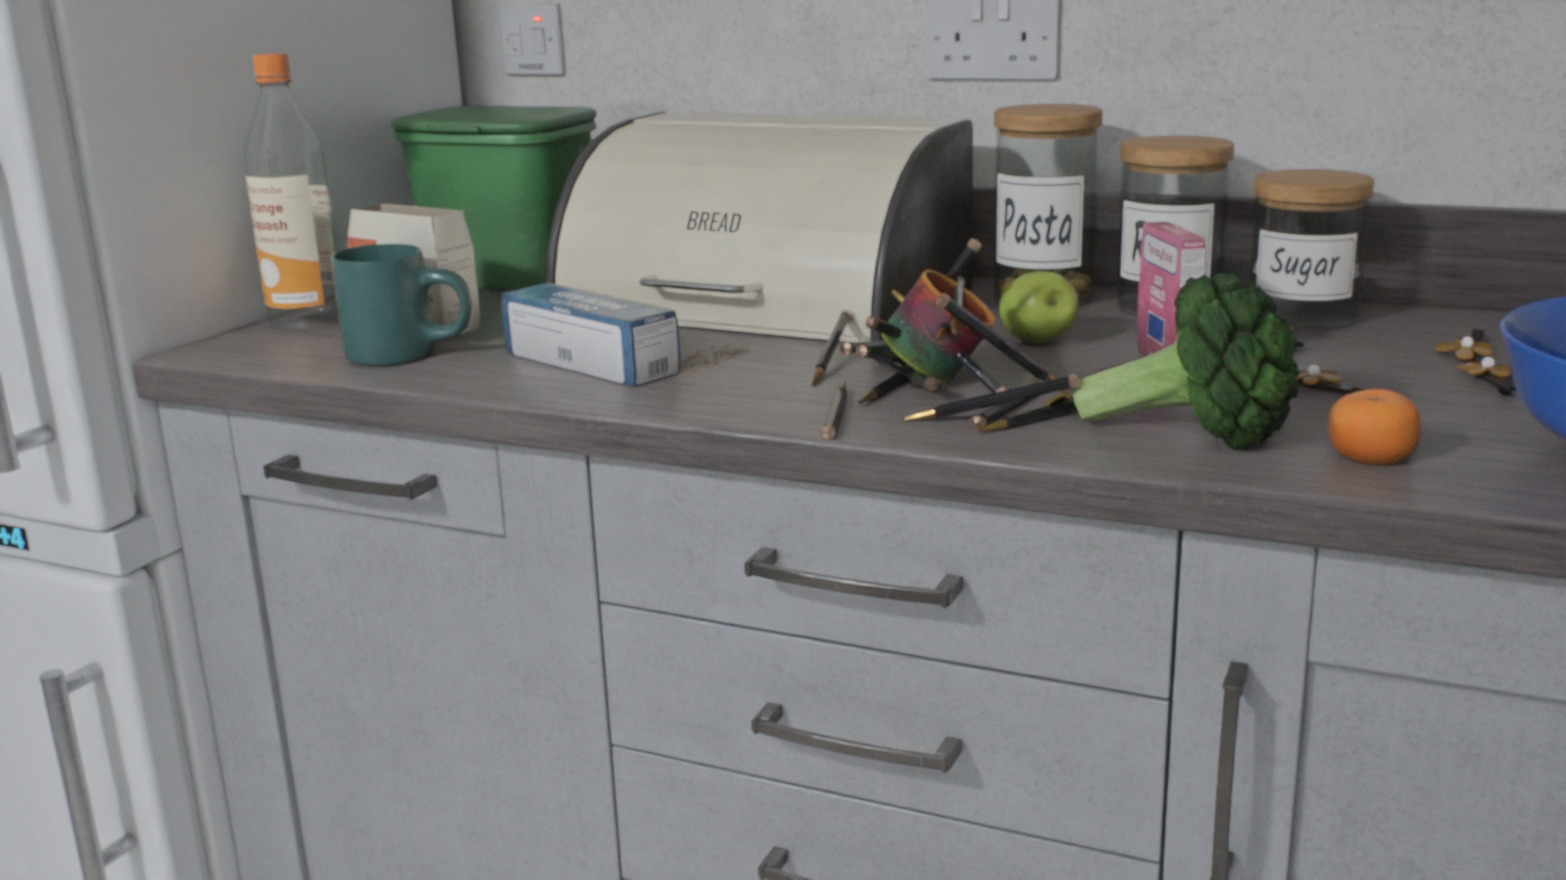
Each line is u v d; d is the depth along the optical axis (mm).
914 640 1184
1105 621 1110
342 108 1665
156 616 1510
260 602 1493
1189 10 1505
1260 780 1097
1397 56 1439
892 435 1148
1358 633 1033
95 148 1371
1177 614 1108
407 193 1783
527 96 1859
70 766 1462
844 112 1691
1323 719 1073
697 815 1334
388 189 1751
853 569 1187
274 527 1461
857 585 1144
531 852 1451
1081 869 1185
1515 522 949
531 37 1820
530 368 1364
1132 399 1123
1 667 1554
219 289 1526
